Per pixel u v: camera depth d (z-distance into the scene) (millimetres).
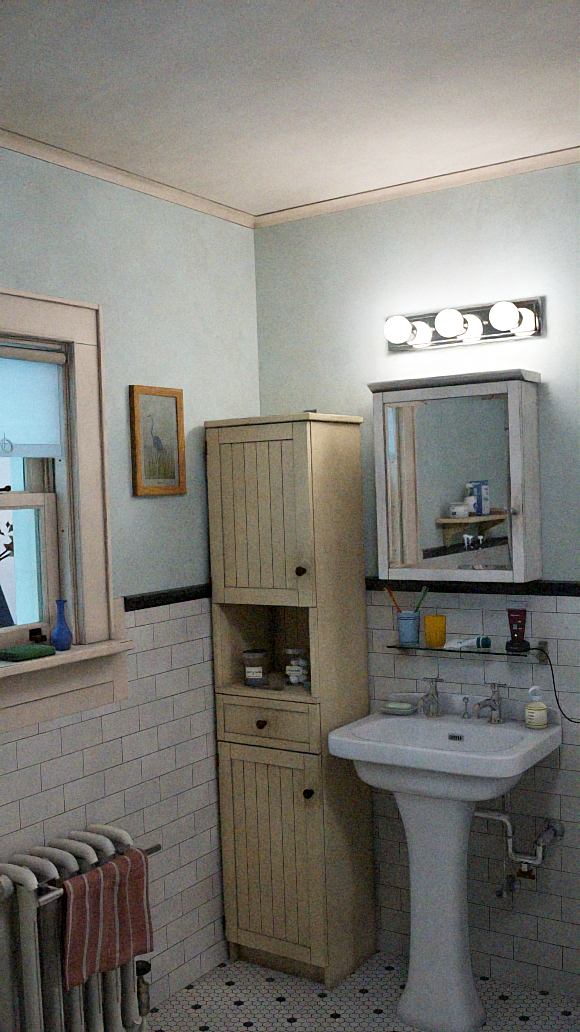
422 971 2749
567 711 2831
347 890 3046
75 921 2261
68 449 2672
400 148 2713
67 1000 2380
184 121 2457
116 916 2371
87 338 2702
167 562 2995
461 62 2155
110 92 2255
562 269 2801
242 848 3097
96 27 1929
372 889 3177
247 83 2236
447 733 2905
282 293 3336
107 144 2598
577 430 2797
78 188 2707
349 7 1886
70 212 2682
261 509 3005
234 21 1929
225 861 3131
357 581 3124
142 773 2869
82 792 2669
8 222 2502
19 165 2533
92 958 2305
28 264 2557
